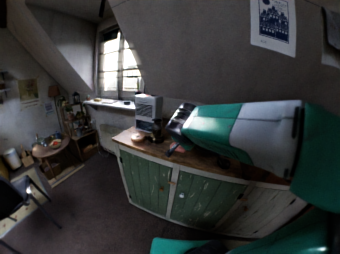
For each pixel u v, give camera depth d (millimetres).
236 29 361
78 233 545
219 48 493
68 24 685
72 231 536
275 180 342
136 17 441
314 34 157
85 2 539
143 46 626
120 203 979
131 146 619
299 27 184
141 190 801
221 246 184
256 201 464
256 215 495
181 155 574
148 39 570
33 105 1145
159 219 874
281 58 356
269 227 487
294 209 367
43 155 802
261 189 432
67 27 694
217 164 513
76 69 1049
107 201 962
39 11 332
